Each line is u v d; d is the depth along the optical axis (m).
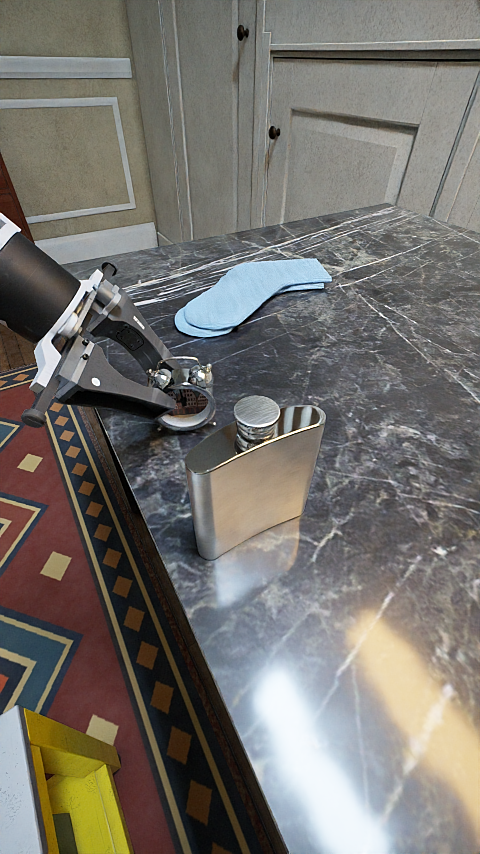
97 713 0.765
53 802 0.572
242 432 0.205
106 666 0.822
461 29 0.728
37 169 1.971
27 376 1.555
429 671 0.218
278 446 0.215
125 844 0.552
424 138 0.851
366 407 0.381
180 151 1.832
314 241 0.720
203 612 0.240
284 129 1.201
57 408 1.416
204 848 0.640
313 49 1.005
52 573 0.967
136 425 0.361
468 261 0.650
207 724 0.752
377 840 0.173
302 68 1.064
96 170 2.102
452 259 0.656
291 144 1.207
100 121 1.984
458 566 0.263
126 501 1.129
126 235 2.371
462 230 0.763
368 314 0.518
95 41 1.802
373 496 0.304
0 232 0.221
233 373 0.421
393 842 0.172
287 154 1.231
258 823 0.660
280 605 0.243
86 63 1.819
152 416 0.315
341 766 0.190
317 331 0.486
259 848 0.640
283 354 0.448
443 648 0.227
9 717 0.387
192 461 0.198
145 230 2.412
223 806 0.674
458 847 0.172
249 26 1.179
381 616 0.239
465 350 0.455
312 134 1.114
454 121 0.790
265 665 0.220
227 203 1.638
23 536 1.040
